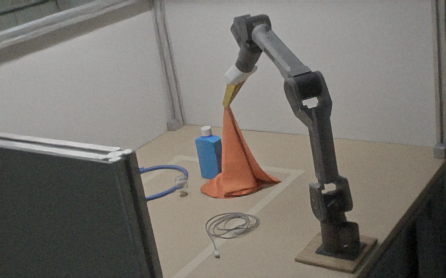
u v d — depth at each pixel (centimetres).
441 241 212.9
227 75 179.6
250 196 195.1
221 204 193.2
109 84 232.7
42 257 99.6
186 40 247.7
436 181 196.8
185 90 257.9
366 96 213.4
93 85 226.5
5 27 283.4
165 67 254.4
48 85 210.5
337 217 153.8
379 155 207.5
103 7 222.9
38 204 94.5
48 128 212.0
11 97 199.4
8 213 100.3
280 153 221.6
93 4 218.0
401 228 175.2
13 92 199.8
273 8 220.5
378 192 184.6
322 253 157.2
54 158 87.8
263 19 167.7
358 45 208.0
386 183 188.9
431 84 199.2
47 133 211.9
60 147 91.2
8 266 106.8
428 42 194.6
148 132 251.9
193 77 252.9
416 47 197.3
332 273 151.4
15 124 201.4
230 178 198.3
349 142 221.0
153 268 89.9
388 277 270.1
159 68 253.9
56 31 211.2
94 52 225.5
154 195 203.5
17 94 201.1
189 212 191.7
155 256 89.8
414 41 197.0
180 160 230.1
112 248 88.2
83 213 88.9
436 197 206.6
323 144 148.5
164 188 210.2
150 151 242.9
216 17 235.5
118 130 238.4
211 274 159.2
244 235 174.2
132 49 240.7
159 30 249.3
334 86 218.8
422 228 259.2
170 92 258.2
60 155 87.1
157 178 218.6
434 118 202.9
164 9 247.2
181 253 170.7
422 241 261.5
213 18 236.4
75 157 85.5
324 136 148.1
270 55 159.3
